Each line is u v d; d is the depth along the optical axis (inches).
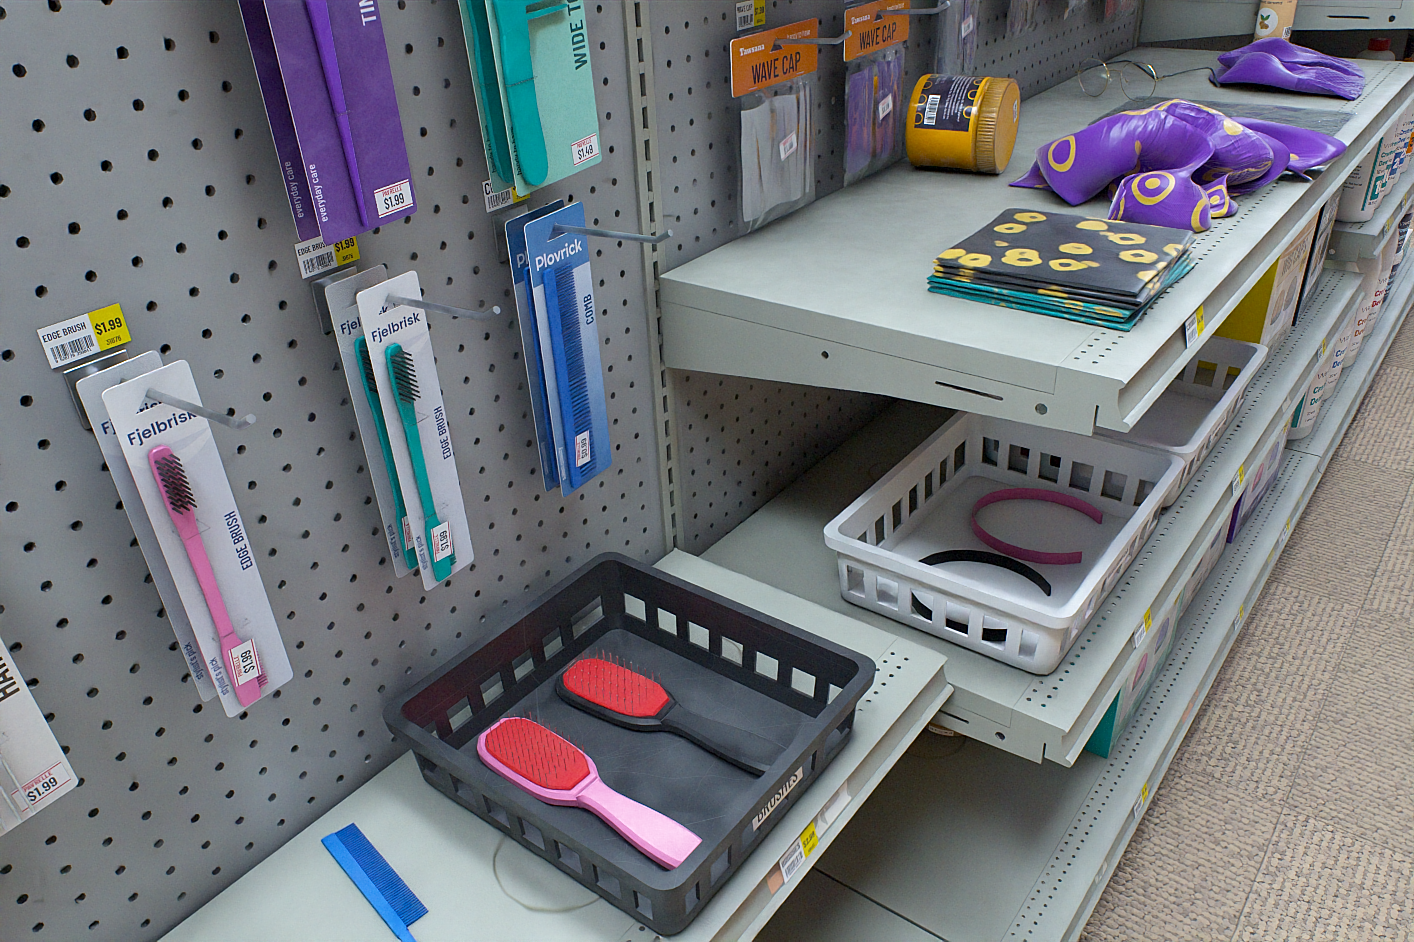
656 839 29.03
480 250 30.31
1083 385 28.86
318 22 22.48
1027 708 35.24
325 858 29.88
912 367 31.95
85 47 20.94
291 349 26.40
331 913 28.31
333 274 26.69
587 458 33.59
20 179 20.69
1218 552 62.44
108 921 26.77
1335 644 64.91
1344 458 83.27
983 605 36.19
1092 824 47.02
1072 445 44.59
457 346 30.62
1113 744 50.49
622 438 37.85
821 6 40.16
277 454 26.91
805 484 48.06
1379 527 75.13
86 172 21.58
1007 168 45.88
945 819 47.66
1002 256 33.37
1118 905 50.11
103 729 25.26
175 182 23.04
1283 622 66.90
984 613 36.34
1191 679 54.56
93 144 21.54
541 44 27.68
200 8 22.45
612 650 36.73
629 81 33.06
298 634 28.98
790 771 28.44
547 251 29.83
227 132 23.64
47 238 21.35
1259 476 65.18
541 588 36.59
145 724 26.07
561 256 30.34
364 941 27.52
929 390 31.93
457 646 34.08
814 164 42.79
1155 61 64.09
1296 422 73.87
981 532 43.24
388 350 25.88
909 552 42.88
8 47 19.93
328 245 24.34
